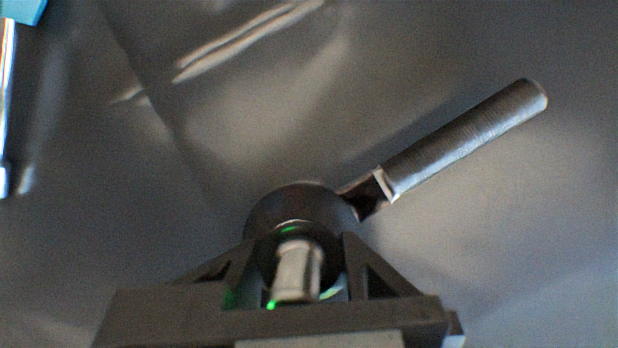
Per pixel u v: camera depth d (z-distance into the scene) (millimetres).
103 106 189
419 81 187
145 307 96
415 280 198
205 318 93
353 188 170
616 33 183
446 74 187
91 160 194
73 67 190
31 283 203
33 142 194
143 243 199
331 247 140
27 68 191
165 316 94
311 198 152
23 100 192
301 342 88
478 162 191
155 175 195
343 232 145
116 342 90
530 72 186
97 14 187
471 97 188
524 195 192
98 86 189
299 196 152
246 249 137
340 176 193
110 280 202
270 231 139
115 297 100
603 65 185
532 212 193
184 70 186
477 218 194
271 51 186
